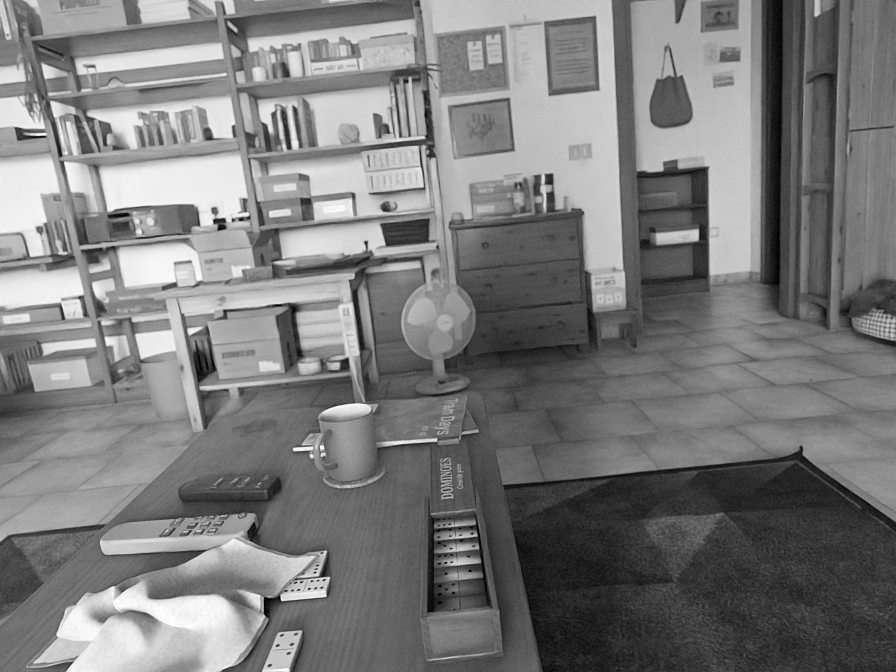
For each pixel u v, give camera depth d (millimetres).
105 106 2994
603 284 3004
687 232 4254
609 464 1792
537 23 2970
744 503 1491
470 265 2936
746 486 1572
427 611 506
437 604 551
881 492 1483
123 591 631
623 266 3218
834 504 1444
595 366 2801
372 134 3084
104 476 2118
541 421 2191
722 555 1295
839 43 2694
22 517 1862
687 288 4320
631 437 1967
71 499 1956
